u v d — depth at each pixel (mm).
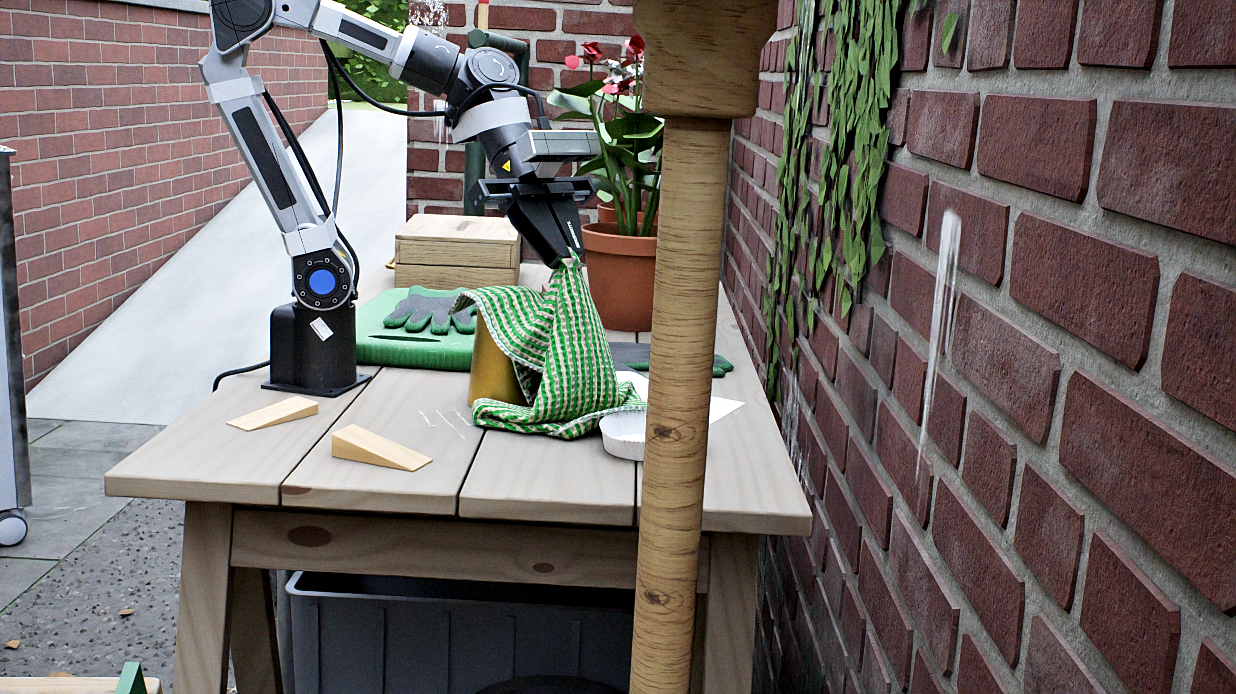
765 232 2209
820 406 1480
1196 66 533
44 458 3154
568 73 2992
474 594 1820
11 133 3443
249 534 1089
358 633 1477
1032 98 746
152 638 2234
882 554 1106
